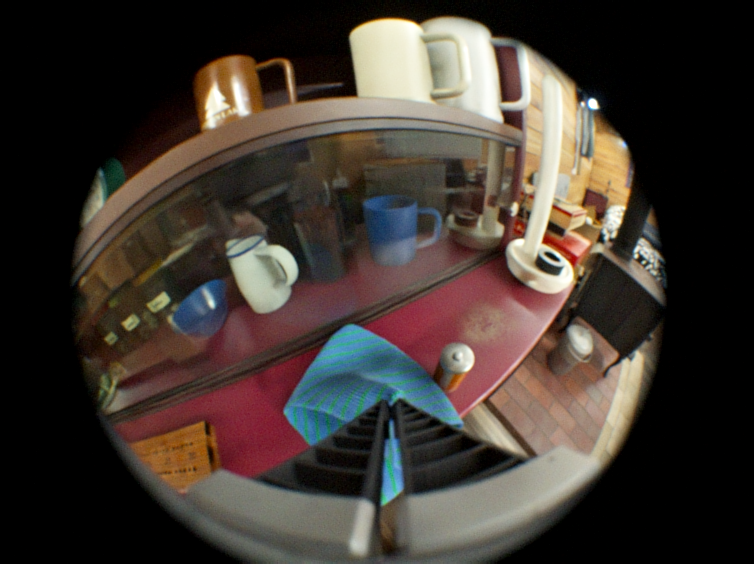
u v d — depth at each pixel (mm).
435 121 118
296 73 191
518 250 264
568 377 665
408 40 73
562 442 445
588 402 511
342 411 118
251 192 306
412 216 258
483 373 162
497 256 297
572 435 441
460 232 380
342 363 181
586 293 646
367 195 426
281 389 177
